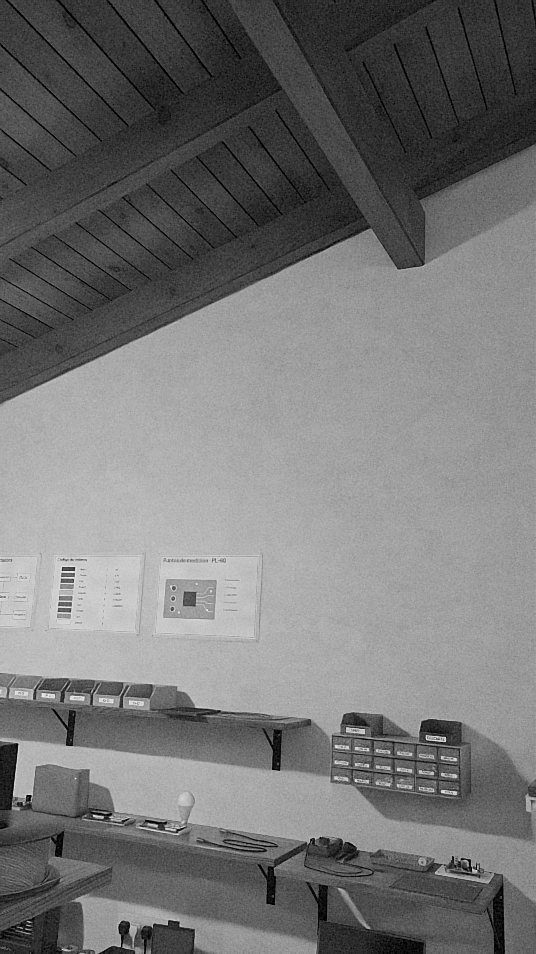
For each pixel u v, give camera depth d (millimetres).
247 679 2865
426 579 2672
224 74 2363
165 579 3080
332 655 2754
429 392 2794
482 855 2444
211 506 3064
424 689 2606
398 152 2891
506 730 2483
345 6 2232
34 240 2619
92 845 2991
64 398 3466
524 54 2603
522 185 2803
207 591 2996
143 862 2894
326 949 2515
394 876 2322
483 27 2459
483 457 2673
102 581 3197
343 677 2723
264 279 3164
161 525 3139
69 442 3408
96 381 3412
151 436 3241
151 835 2651
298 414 2987
